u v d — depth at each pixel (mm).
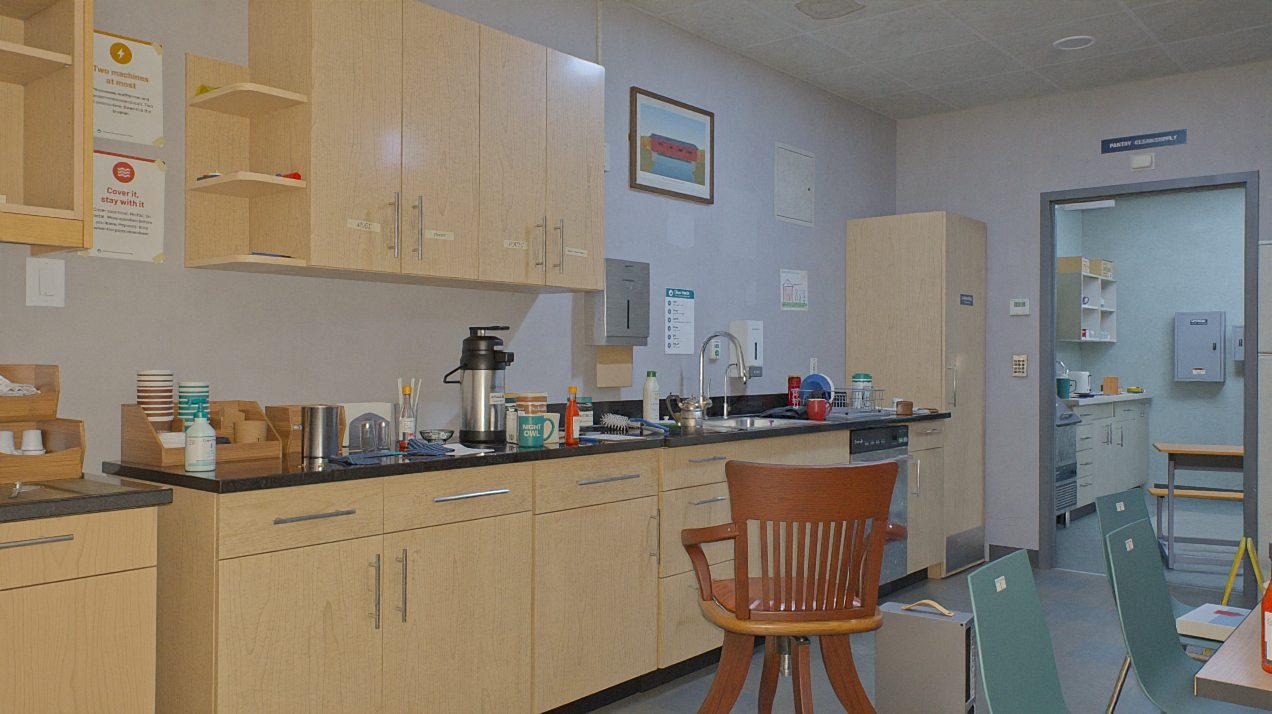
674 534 3522
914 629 3204
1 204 2165
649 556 3435
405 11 2959
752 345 4800
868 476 2636
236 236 2893
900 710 3228
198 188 2754
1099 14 4355
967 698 3239
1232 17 4395
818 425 4240
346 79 2804
